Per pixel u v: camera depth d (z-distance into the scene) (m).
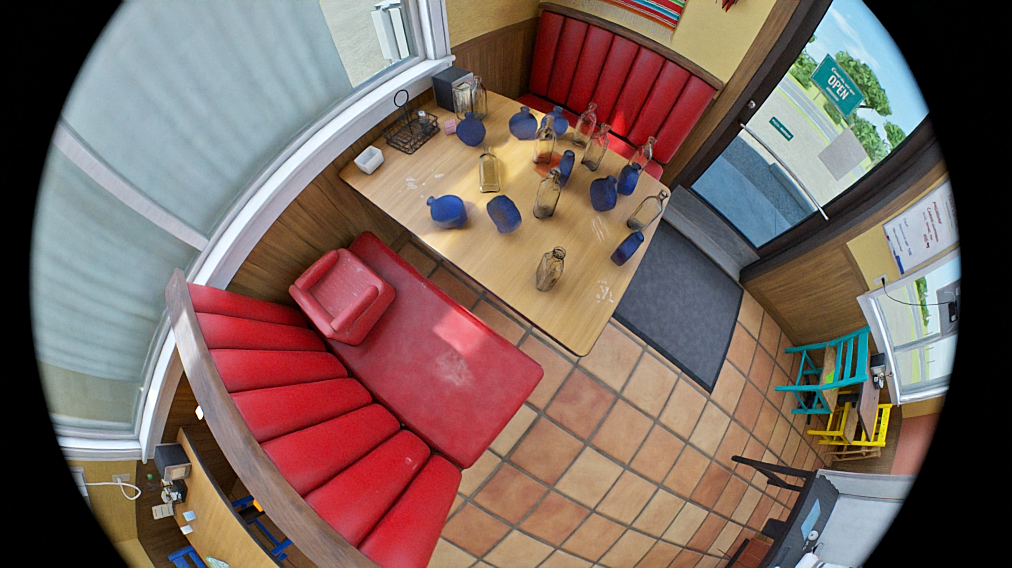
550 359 1.343
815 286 0.909
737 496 0.959
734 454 1.085
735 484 1.000
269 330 0.626
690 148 1.117
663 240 1.576
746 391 1.228
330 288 0.871
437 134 0.870
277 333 0.653
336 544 0.234
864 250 0.472
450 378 0.880
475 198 0.773
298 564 0.785
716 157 1.107
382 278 0.970
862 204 0.409
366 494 0.398
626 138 1.346
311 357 0.714
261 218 0.635
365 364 0.887
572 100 1.261
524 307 0.669
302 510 0.252
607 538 0.976
